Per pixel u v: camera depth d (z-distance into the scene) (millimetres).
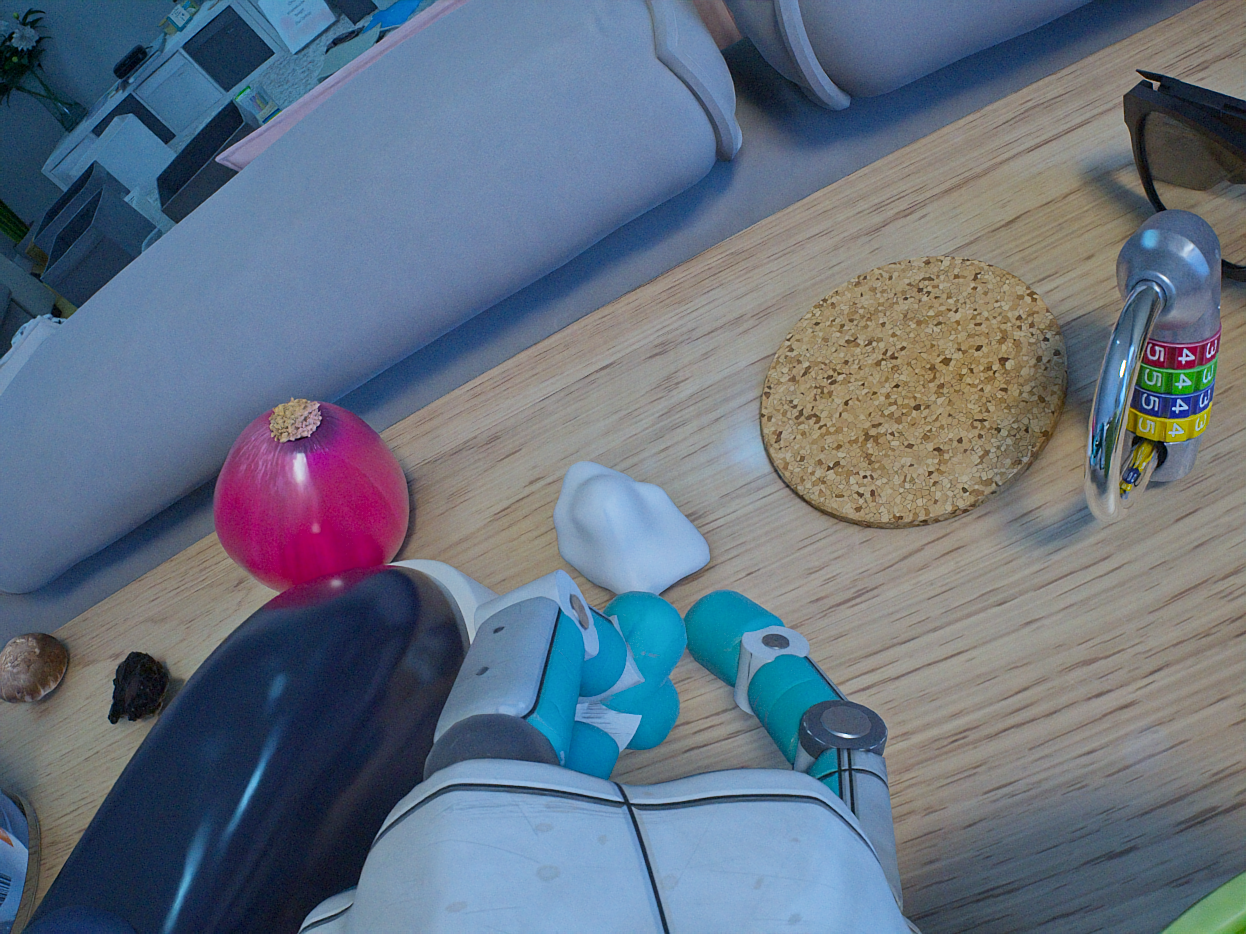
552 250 373
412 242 364
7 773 453
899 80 335
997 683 217
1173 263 171
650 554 269
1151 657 198
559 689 138
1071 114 297
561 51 338
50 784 421
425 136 354
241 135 2529
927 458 255
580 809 105
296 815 205
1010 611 225
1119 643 204
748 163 405
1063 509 230
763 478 290
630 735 199
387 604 263
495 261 370
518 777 109
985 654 223
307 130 416
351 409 476
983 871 194
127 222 3211
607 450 332
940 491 247
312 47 3706
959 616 232
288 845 200
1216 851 167
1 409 501
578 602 171
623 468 324
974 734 214
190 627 419
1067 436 240
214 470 448
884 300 293
